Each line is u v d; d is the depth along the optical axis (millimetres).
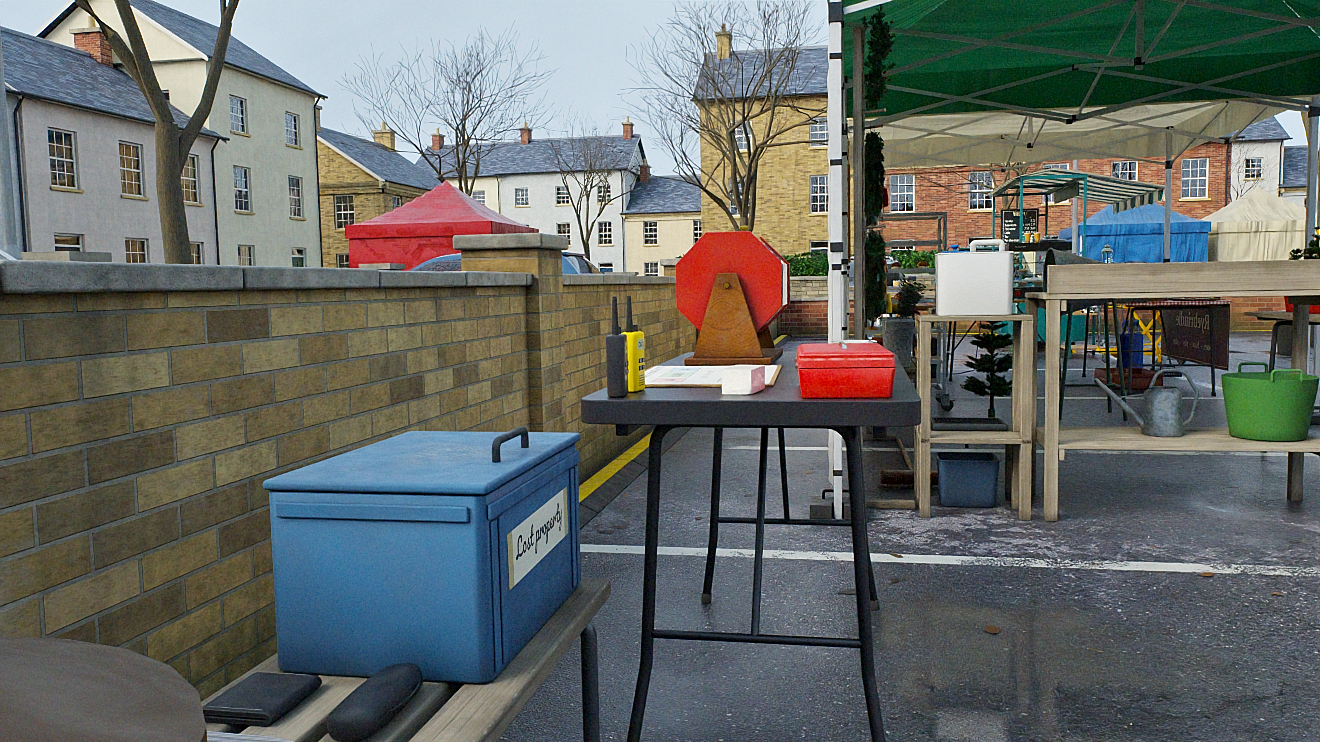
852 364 1701
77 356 1667
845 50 5901
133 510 1795
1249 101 6272
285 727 1117
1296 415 3712
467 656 1222
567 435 1579
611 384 1789
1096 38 6008
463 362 3312
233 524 2083
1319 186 6107
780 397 1748
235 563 2089
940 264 3828
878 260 4101
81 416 1675
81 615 1673
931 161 9516
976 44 5033
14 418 1541
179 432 1918
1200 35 5955
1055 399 3757
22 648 468
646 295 6232
